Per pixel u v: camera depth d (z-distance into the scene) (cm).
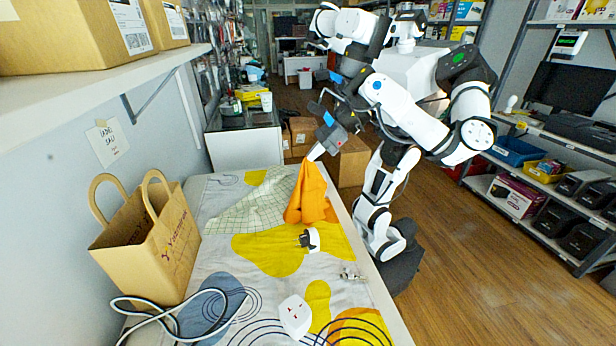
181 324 49.4
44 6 21.8
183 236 57.3
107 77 21.5
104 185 51.3
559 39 148.9
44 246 36.2
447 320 132.2
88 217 45.7
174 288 50.2
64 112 16.1
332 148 60.8
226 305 52.0
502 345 120.8
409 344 45.7
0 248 30.1
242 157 130.8
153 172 46.4
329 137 61.1
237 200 85.1
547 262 162.7
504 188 195.1
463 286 149.3
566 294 142.8
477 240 181.2
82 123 47.1
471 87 60.0
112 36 28.0
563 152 183.9
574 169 169.3
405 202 222.0
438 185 244.6
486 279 153.1
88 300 43.1
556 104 171.8
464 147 54.1
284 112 355.7
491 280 152.4
